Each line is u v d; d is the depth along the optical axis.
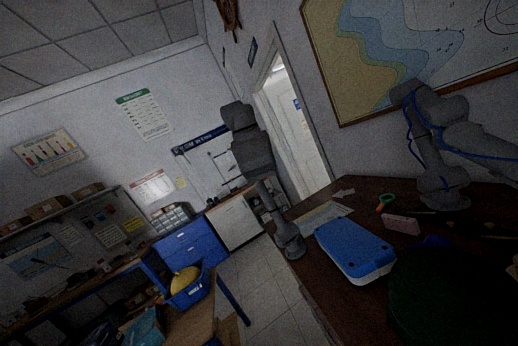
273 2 1.099
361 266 0.470
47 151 2.367
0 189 2.300
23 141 2.290
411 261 0.331
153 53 2.489
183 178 2.854
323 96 1.109
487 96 0.540
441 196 0.596
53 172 2.415
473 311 0.256
